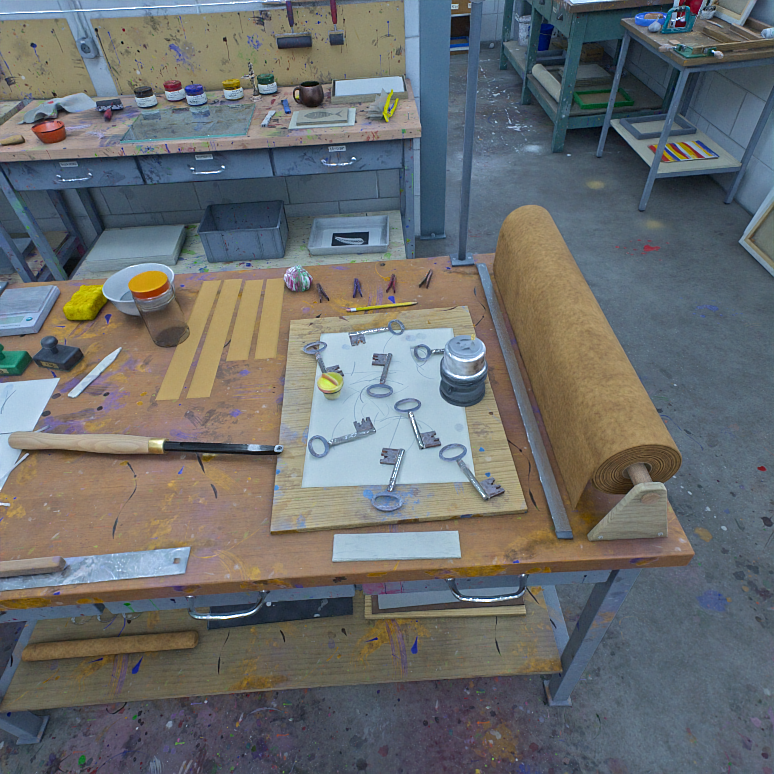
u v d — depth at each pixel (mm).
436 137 2824
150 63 2546
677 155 3236
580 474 840
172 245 2768
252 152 2248
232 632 1422
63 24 2437
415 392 1078
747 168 3185
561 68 4414
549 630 1383
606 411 810
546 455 956
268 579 830
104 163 2261
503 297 1276
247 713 1475
